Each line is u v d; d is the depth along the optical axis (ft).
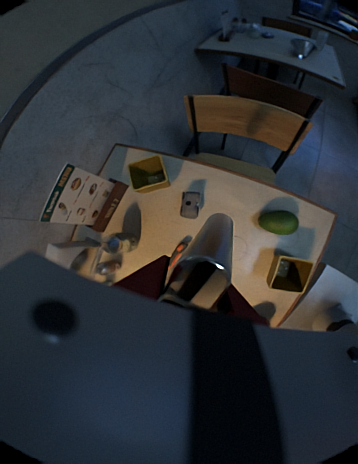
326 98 3.284
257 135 1.772
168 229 1.568
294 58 1.296
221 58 2.532
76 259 1.382
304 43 0.931
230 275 0.203
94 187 1.341
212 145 3.978
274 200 1.400
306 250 1.328
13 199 1.002
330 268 1.713
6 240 1.052
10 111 0.595
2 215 0.952
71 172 1.042
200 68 2.209
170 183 1.426
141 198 1.628
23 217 1.157
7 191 0.923
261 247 1.411
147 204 1.614
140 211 1.625
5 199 0.932
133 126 1.874
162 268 0.265
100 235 1.702
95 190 1.372
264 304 1.380
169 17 0.792
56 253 1.178
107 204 1.558
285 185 3.625
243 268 1.433
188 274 0.213
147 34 0.906
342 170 3.298
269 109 1.301
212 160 2.491
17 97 0.569
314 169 3.474
